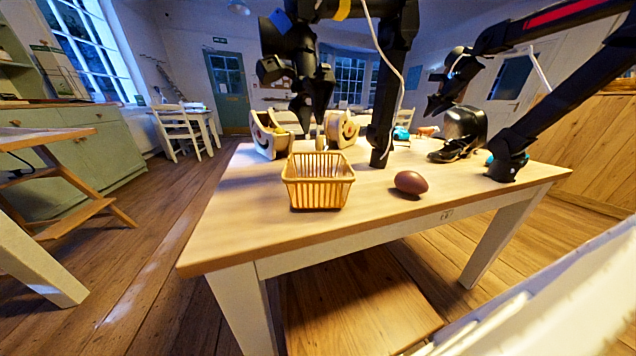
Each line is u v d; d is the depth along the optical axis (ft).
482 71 12.036
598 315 0.243
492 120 11.836
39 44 5.048
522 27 1.293
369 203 1.158
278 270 1.026
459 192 1.338
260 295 1.041
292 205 1.025
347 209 1.087
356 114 11.358
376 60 17.924
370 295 1.478
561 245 3.965
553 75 9.129
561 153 5.839
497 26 1.416
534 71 9.751
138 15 9.530
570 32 8.479
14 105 3.619
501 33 1.398
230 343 2.225
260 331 1.216
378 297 1.464
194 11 11.514
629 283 0.282
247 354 1.295
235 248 0.780
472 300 2.796
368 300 1.440
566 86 1.139
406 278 1.630
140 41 9.428
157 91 10.041
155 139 9.105
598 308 0.251
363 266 1.738
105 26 7.861
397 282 1.592
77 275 3.011
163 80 11.157
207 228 0.895
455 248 3.800
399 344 1.182
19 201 3.535
